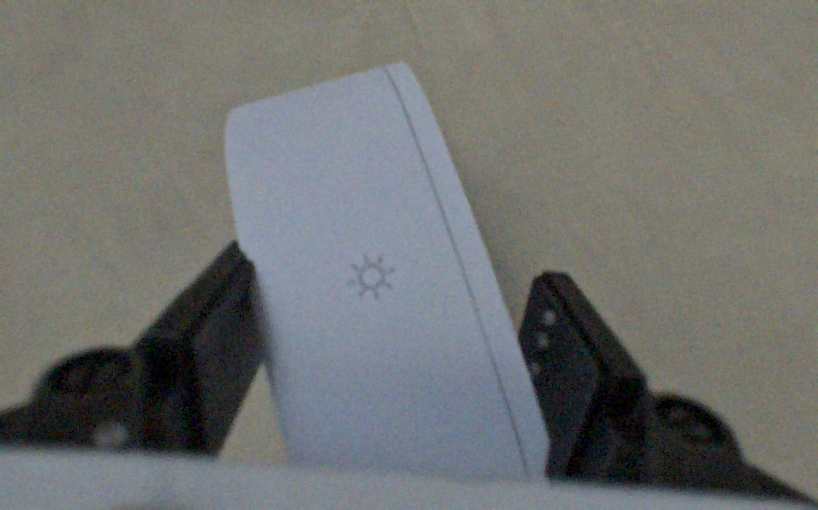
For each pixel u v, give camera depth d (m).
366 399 0.085
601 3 0.287
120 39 0.290
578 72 0.275
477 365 0.087
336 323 0.088
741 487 0.054
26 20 0.296
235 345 0.085
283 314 0.089
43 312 0.245
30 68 0.286
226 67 0.282
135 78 0.282
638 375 0.069
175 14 0.294
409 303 0.089
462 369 0.086
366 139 0.101
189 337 0.067
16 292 0.248
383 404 0.085
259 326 0.088
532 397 0.086
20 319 0.244
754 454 0.217
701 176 0.255
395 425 0.085
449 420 0.085
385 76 0.113
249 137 0.105
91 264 0.251
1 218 0.260
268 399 0.230
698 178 0.255
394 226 0.093
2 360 0.238
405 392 0.086
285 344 0.087
